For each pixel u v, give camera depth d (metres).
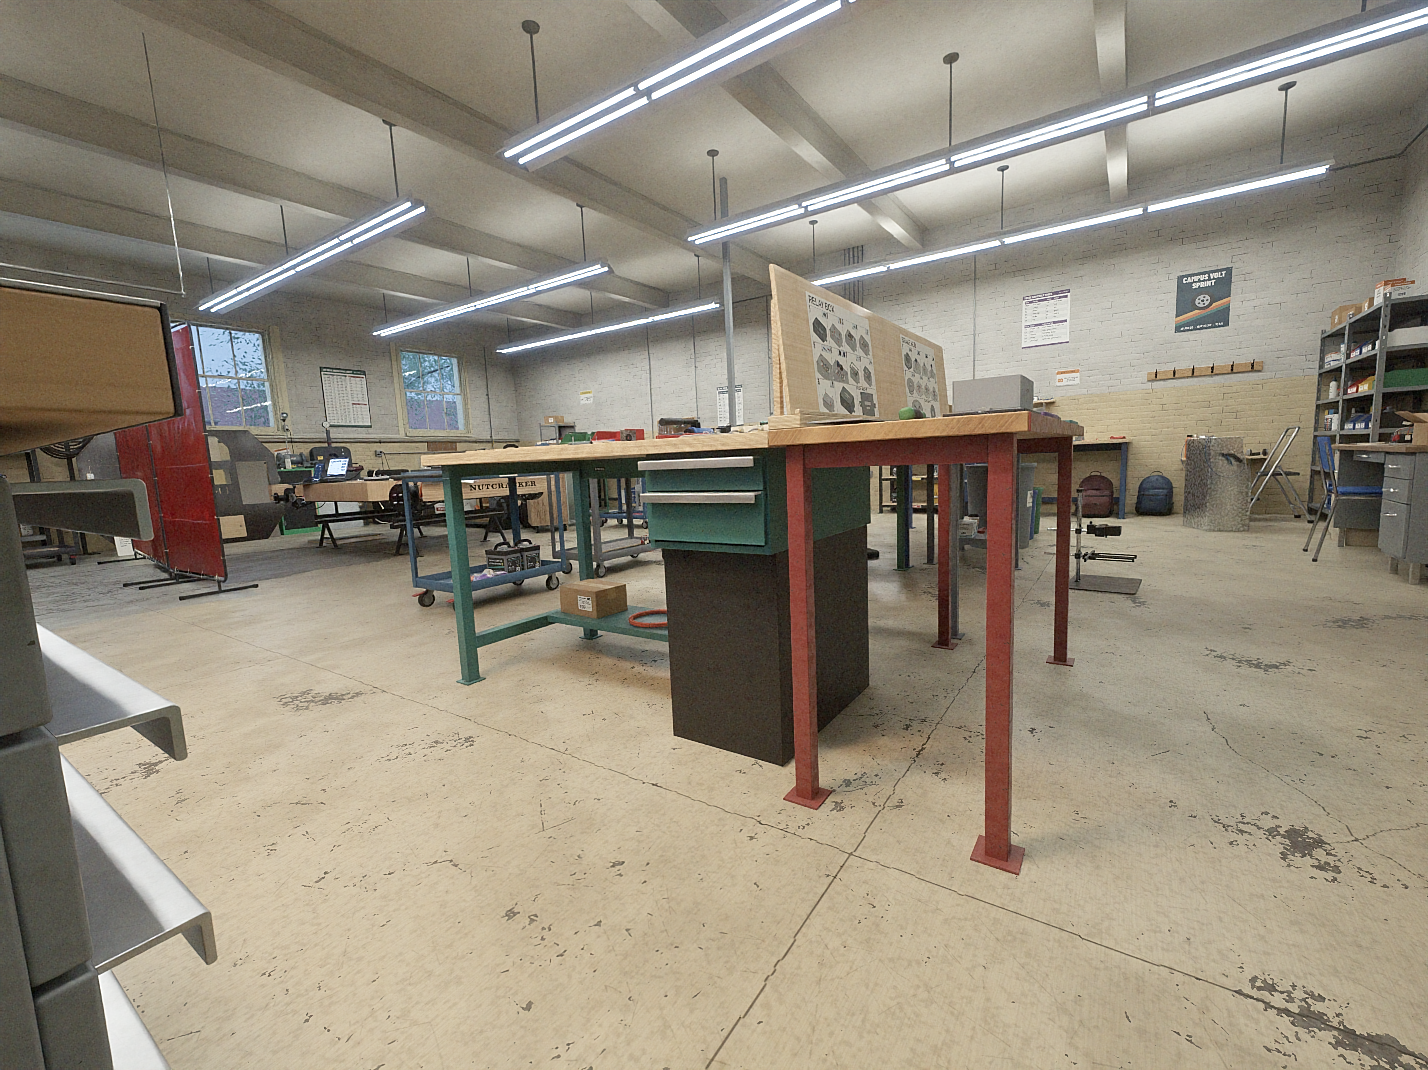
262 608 3.945
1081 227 6.063
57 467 7.514
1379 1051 0.833
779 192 6.609
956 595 2.670
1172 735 1.726
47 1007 0.214
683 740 1.821
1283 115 5.097
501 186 6.190
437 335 11.484
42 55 4.092
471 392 12.107
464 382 11.974
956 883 1.176
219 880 1.286
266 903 1.209
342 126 5.023
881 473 8.146
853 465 1.307
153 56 4.131
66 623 3.771
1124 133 5.105
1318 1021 0.877
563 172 5.700
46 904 0.212
